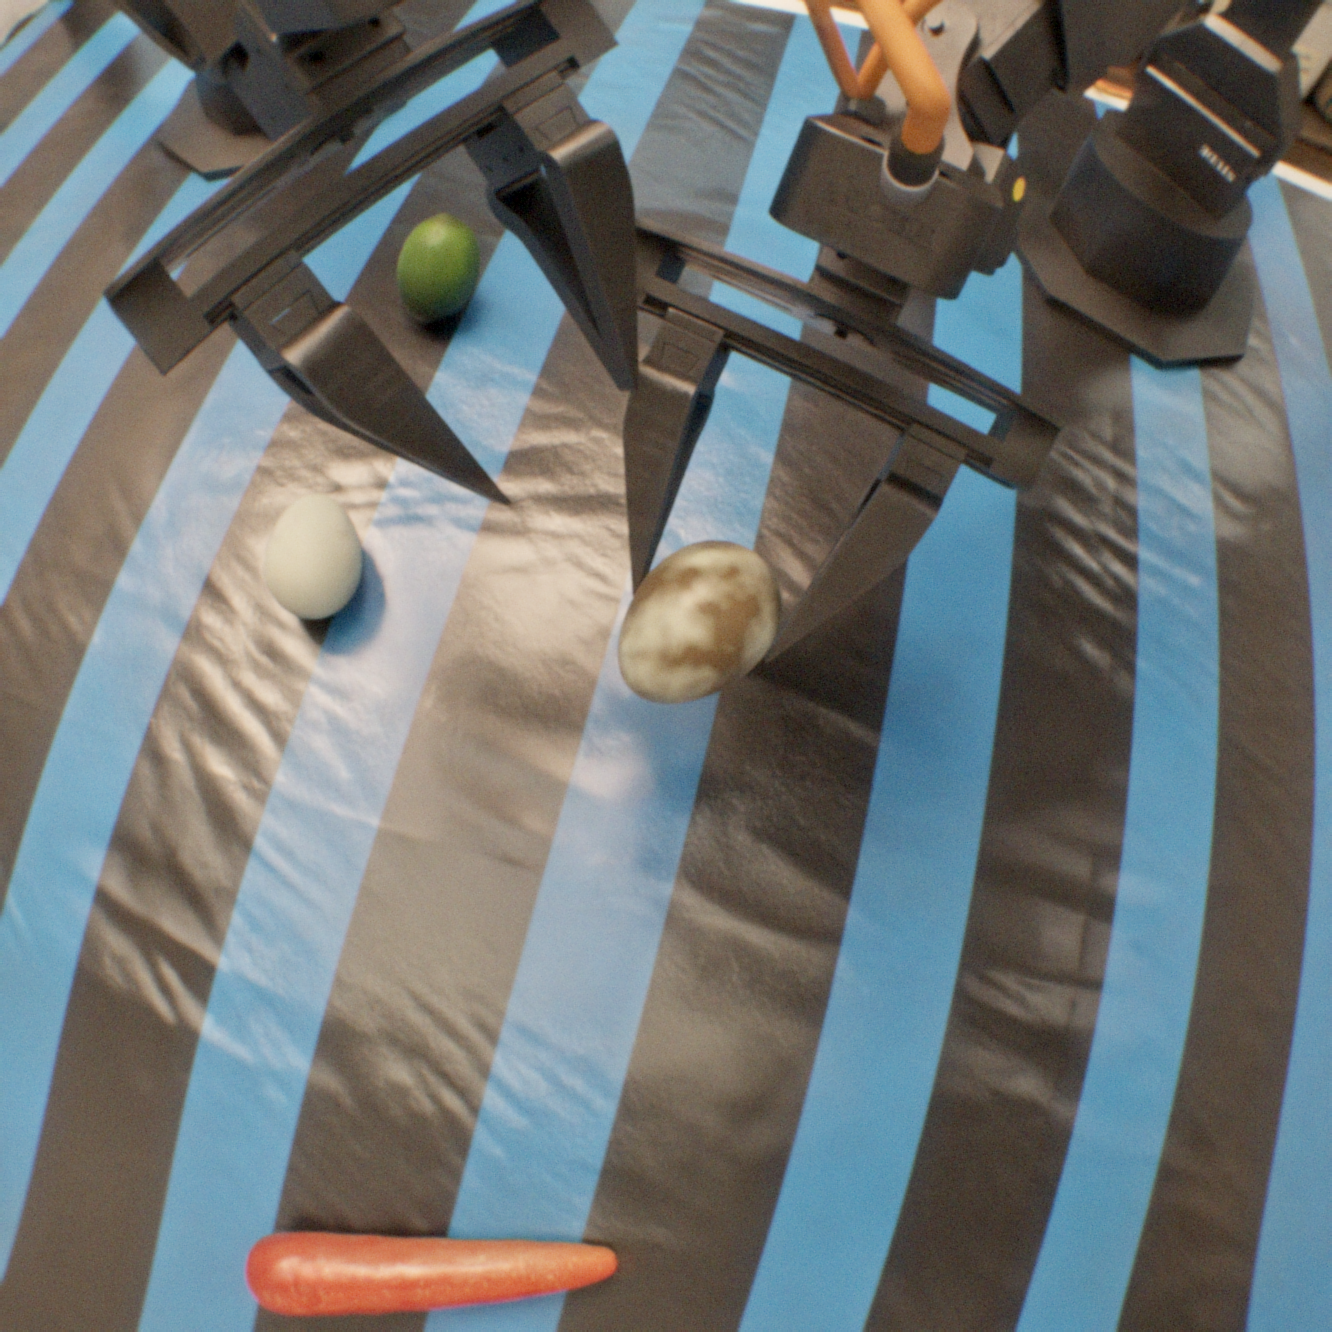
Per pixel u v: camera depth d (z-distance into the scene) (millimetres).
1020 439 258
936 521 447
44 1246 298
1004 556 442
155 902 365
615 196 220
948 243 169
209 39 170
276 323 188
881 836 390
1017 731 409
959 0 226
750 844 388
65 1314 288
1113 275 496
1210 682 422
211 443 450
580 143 207
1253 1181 328
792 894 380
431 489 443
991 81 236
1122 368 493
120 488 440
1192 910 380
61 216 522
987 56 223
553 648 416
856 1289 317
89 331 480
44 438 451
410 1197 327
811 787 397
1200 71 383
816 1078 352
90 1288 294
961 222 165
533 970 365
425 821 386
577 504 442
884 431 465
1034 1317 309
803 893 381
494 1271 291
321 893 372
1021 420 257
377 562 428
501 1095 346
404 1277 283
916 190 155
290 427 455
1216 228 439
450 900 374
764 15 615
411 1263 288
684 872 382
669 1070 352
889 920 377
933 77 118
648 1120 344
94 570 422
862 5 120
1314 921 377
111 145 552
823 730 407
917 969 370
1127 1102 347
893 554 270
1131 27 235
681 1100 348
